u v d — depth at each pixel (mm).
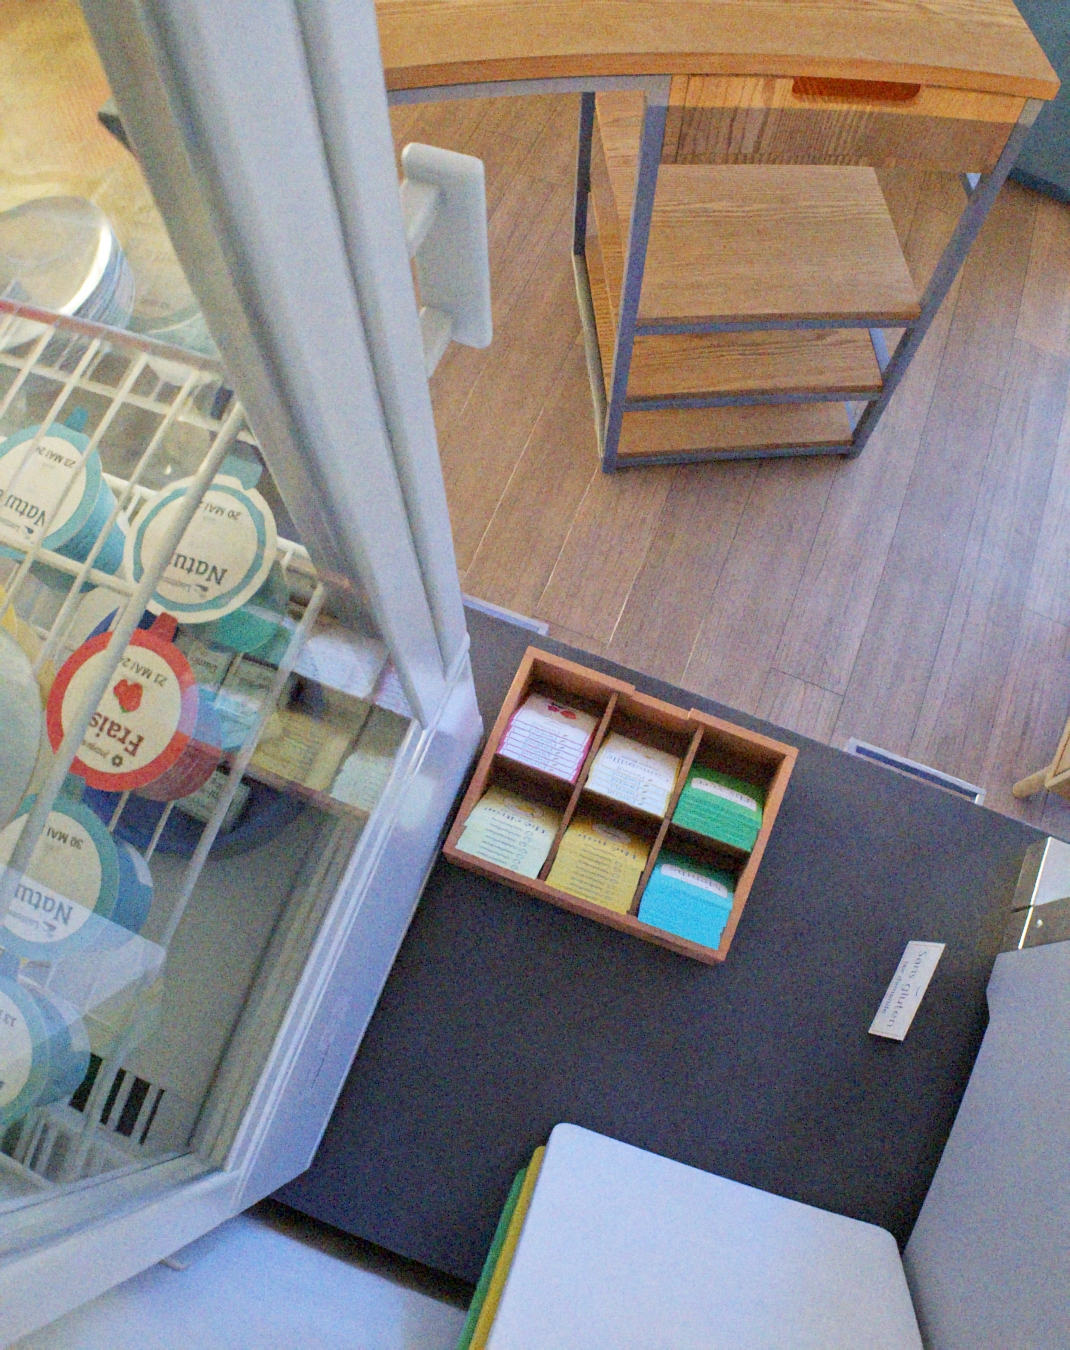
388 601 466
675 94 1089
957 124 1132
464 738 806
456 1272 824
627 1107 865
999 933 906
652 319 1519
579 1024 883
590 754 884
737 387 1737
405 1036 877
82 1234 358
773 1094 869
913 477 1986
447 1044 876
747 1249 741
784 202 1584
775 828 929
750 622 1901
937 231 2155
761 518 1954
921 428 2015
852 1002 890
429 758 698
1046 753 1847
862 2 1067
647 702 901
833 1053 878
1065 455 2011
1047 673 1887
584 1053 876
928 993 892
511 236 2116
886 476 1985
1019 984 824
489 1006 885
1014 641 1902
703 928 838
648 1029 882
